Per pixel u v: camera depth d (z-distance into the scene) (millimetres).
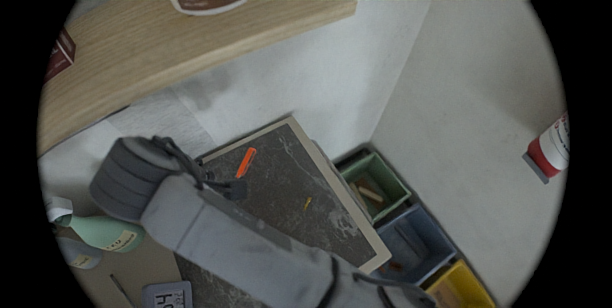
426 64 785
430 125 900
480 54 597
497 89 598
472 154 774
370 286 222
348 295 187
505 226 753
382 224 1303
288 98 661
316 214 557
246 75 517
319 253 220
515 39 492
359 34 608
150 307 378
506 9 476
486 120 671
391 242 1248
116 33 225
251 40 215
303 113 765
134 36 219
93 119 184
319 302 190
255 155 639
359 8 535
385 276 1161
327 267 207
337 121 950
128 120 435
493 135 670
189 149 602
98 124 402
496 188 735
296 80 620
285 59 541
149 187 192
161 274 486
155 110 454
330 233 534
